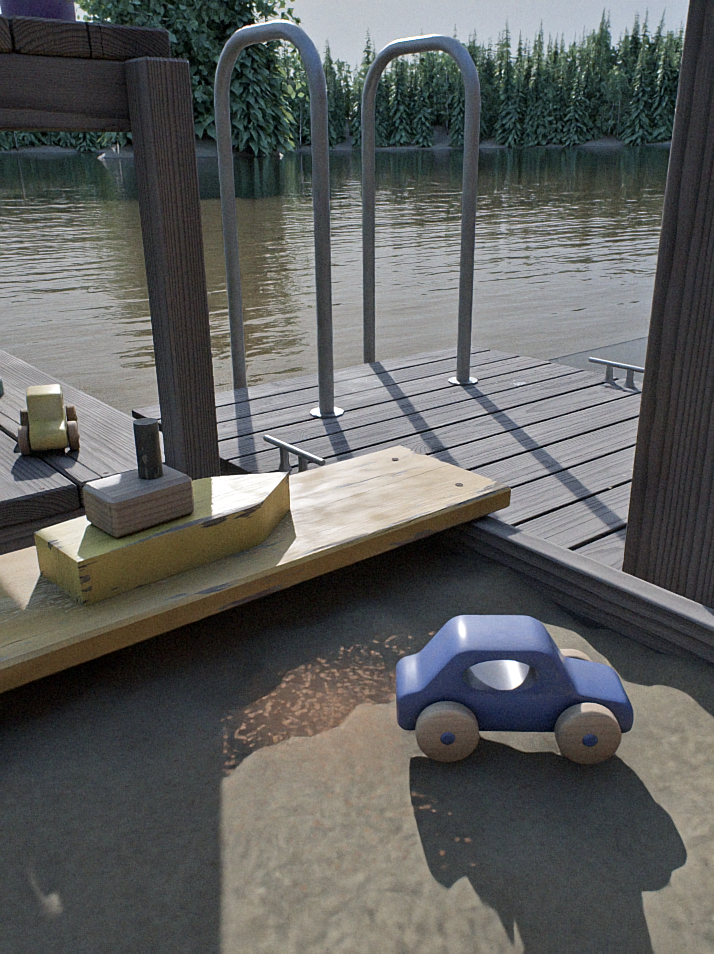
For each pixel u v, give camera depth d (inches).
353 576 27.53
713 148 21.67
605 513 52.08
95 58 31.70
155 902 15.73
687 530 24.74
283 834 16.94
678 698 21.13
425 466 29.88
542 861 15.75
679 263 23.05
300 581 23.40
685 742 19.67
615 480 57.20
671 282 23.36
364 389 79.63
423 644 23.01
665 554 25.52
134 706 20.75
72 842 16.71
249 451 63.58
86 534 22.01
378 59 79.92
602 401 74.88
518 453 62.69
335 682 22.02
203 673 22.58
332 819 17.21
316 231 66.77
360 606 25.13
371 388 80.00
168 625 21.10
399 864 16.24
